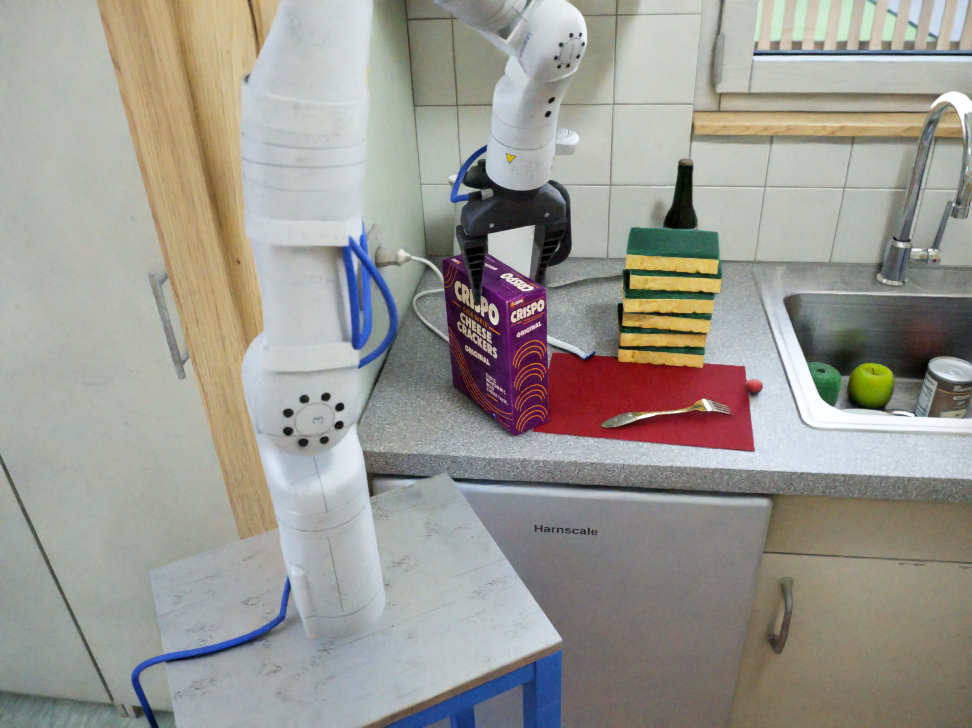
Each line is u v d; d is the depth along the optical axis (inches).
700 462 41.57
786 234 59.52
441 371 49.94
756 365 48.98
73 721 69.68
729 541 43.65
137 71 32.16
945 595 45.82
